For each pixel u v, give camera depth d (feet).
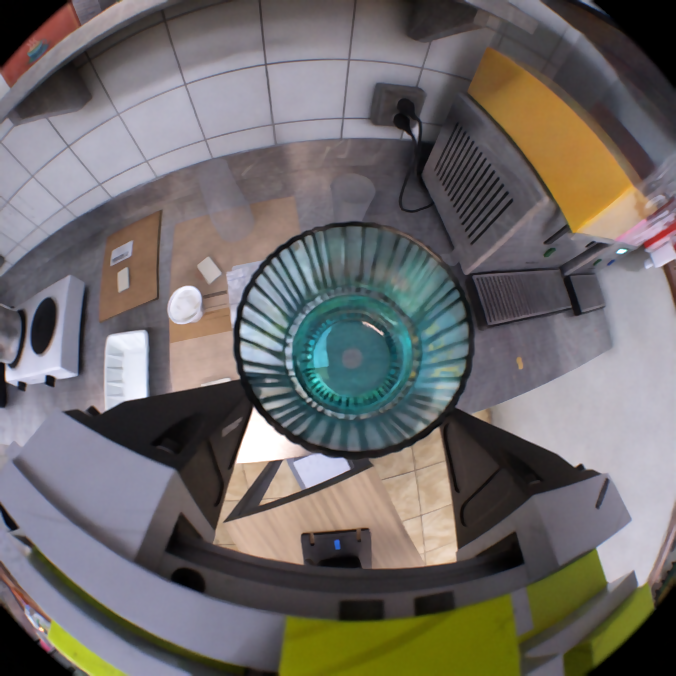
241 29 0.586
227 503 3.811
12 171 0.509
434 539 3.769
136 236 1.640
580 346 1.631
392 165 1.900
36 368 1.124
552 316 1.671
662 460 0.741
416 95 1.103
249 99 1.095
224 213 1.697
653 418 1.004
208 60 0.725
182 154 1.355
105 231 1.670
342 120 1.405
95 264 1.593
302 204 1.752
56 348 1.178
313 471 3.301
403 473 4.089
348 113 1.346
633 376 1.353
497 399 1.501
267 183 1.793
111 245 1.619
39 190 0.861
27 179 0.686
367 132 1.537
